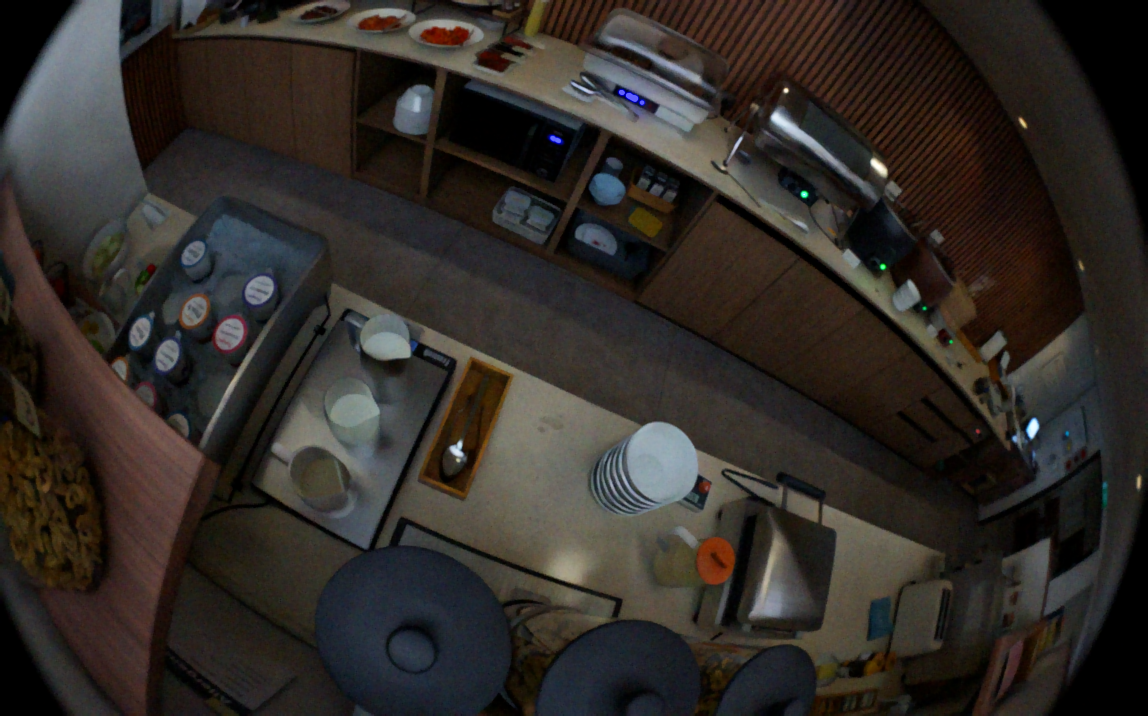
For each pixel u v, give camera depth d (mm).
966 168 1308
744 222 1630
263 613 526
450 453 782
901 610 928
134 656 90
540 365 1971
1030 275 1415
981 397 1769
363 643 209
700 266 1906
